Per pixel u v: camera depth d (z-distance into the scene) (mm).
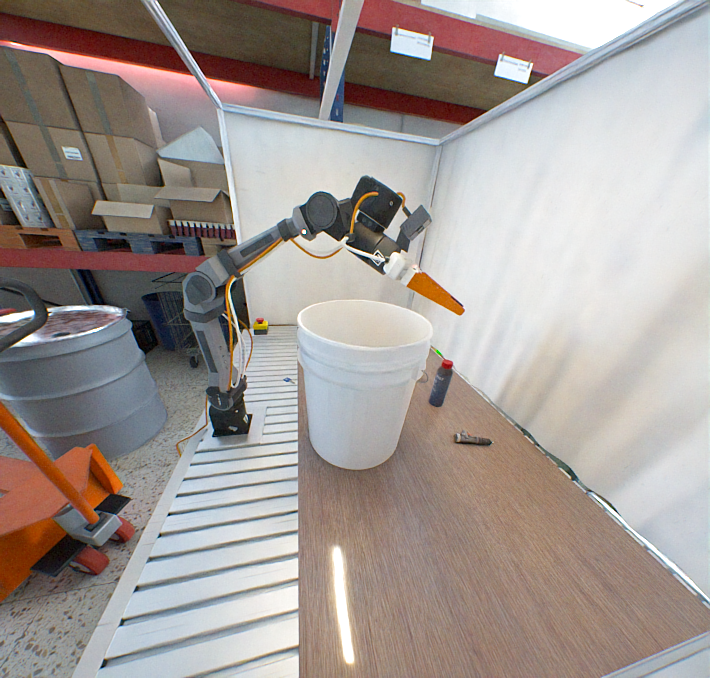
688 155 422
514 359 780
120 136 1791
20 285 668
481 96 2423
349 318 678
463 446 678
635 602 404
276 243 403
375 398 468
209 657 326
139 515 1270
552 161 647
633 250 497
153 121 2189
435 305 1222
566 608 392
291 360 1049
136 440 1608
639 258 490
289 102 2431
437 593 397
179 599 373
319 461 604
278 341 1199
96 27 1892
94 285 2797
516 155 745
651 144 462
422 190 1194
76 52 1974
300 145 1022
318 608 372
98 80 1639
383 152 1092
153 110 2282
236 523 482
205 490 526
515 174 754
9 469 1356
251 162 1018
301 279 1296
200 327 508
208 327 513
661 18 424
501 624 370
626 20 2613
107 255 1843
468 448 673
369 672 322
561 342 638
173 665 318
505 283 810
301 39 1854
